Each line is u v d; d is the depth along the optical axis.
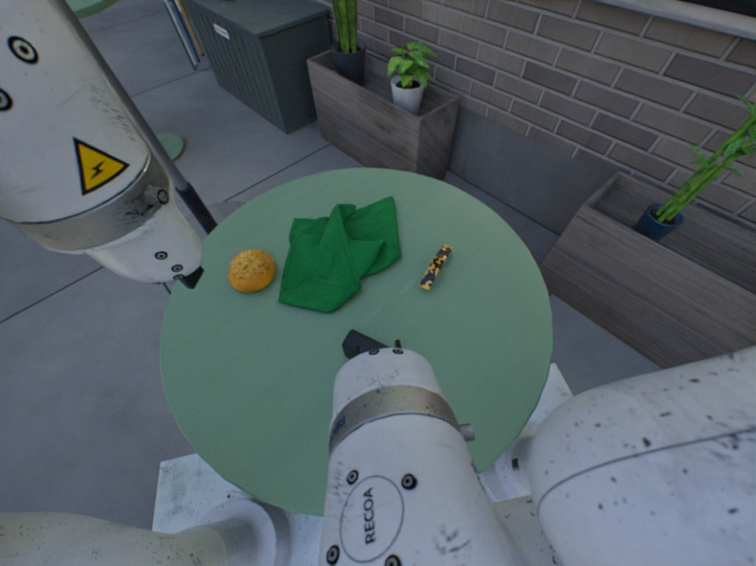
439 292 0.485
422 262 0.516
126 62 2.570
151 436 1.053
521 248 0.527
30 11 0.117
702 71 0.852
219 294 0.492
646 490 0.082
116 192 0.158
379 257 0.509
